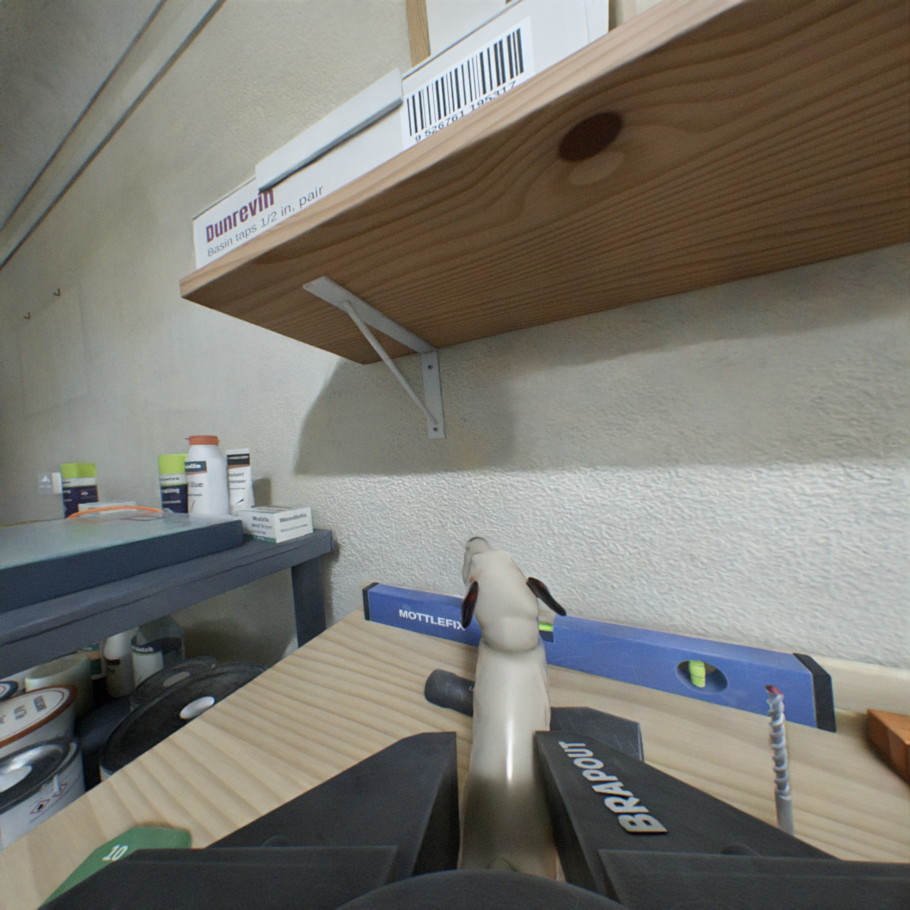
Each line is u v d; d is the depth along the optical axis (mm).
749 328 256
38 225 987
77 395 905
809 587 247
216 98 556
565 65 116
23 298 1085
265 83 499
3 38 698
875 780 170
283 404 513
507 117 126
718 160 146
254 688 264
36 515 1126
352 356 394
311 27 451
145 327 708
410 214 169
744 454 261
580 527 320
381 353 291
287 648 535
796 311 244
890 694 204
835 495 239
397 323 302
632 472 297
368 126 167
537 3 129
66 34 692
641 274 240
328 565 483
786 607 254
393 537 425
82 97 781
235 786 184
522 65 133
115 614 236
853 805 159
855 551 235
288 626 531
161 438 697
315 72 451
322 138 177
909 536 223
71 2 646
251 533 402
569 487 323
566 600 329
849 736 195
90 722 503
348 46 423
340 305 258
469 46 142
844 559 238
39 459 1083
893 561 227
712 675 239
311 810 55
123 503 626
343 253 198
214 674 432
